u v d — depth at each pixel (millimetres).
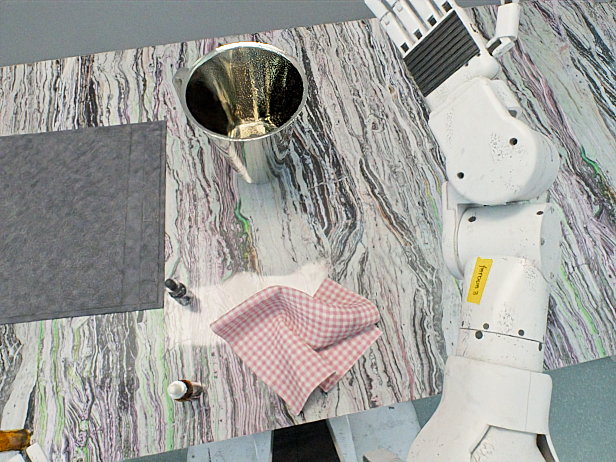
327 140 741
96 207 675
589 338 605
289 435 680
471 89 366
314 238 664
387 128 754
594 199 701
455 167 382
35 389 565
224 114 647
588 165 729
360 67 814
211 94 605
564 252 661
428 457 346
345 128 753
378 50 833
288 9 812
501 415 328
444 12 431
